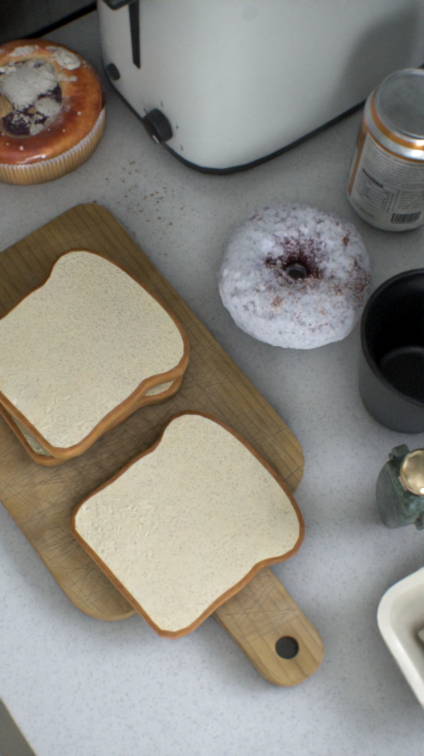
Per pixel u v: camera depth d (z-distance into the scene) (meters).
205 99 0.590
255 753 0.531
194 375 0.599
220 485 0.559
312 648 0.537
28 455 0.577
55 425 0.557
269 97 0.601
